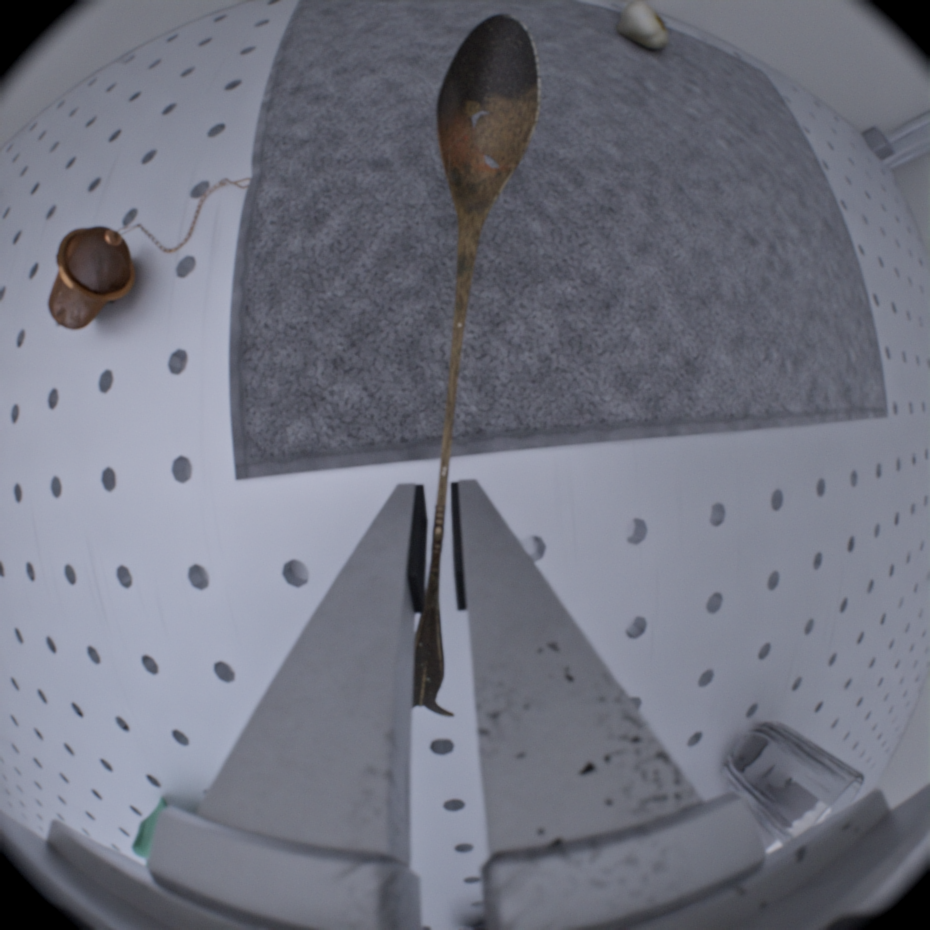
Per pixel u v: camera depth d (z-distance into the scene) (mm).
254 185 146
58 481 144
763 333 183
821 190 197
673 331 174
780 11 107
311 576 160
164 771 147
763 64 200
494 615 59
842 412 195
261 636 157
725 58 186
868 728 236
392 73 152
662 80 175
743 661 191
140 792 142
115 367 143
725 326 179
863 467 205
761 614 192
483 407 163
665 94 175
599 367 169
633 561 178
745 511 187
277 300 151
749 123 185
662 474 179
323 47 145
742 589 188
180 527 151
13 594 129
